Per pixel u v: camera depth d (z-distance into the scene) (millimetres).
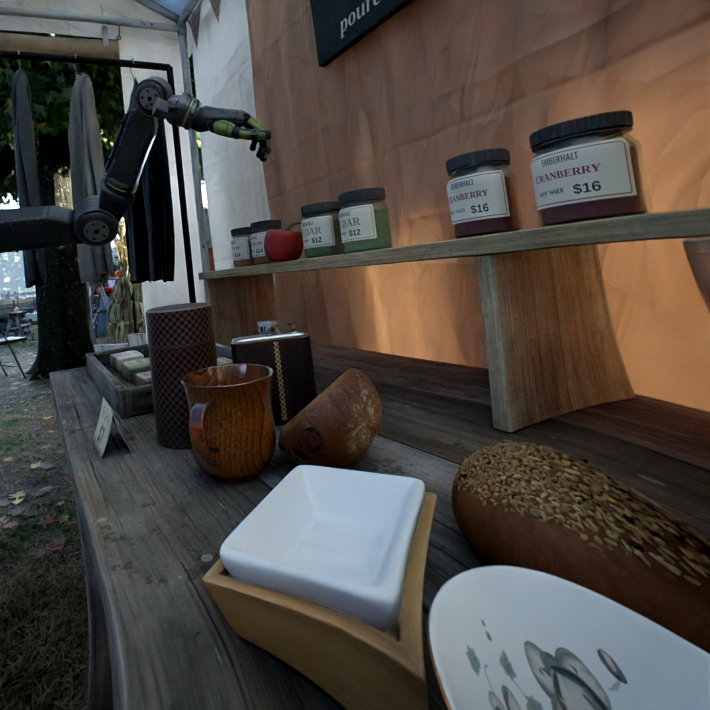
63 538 1585
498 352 426
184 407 482
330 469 292
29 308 14890
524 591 154
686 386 542
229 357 857
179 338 487
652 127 541
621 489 230
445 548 265
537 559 215
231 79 1679
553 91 628
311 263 690
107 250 1260
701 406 539
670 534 218
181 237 1992
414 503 234
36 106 3771
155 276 1374
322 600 186
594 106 593
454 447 406
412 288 910
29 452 2552
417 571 199
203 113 800
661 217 308
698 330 529
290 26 1236
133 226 1648
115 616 236
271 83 1340
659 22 548
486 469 248
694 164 522
